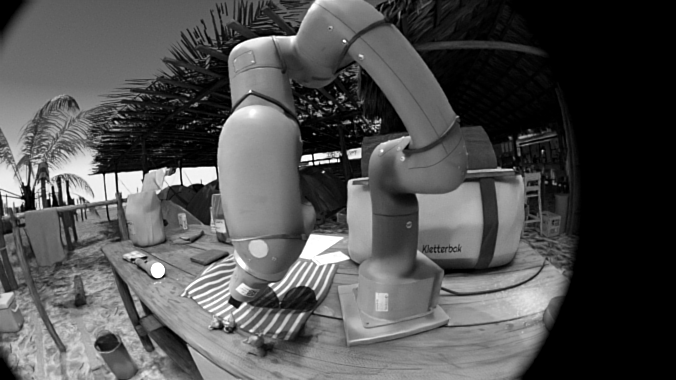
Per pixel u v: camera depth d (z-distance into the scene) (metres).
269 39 0.215
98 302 1.374
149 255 0.741
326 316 0.320
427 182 0.181
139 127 3.765
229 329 0.293
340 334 0.260
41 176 1.924
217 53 1.857
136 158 6.906
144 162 4.273
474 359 0.101
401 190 0.243
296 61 0.228
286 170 0.174
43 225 0.729
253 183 0.174
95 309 1.246
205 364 0.278
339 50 0.167
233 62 0.221
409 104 0.144
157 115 3.327
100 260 2.602
